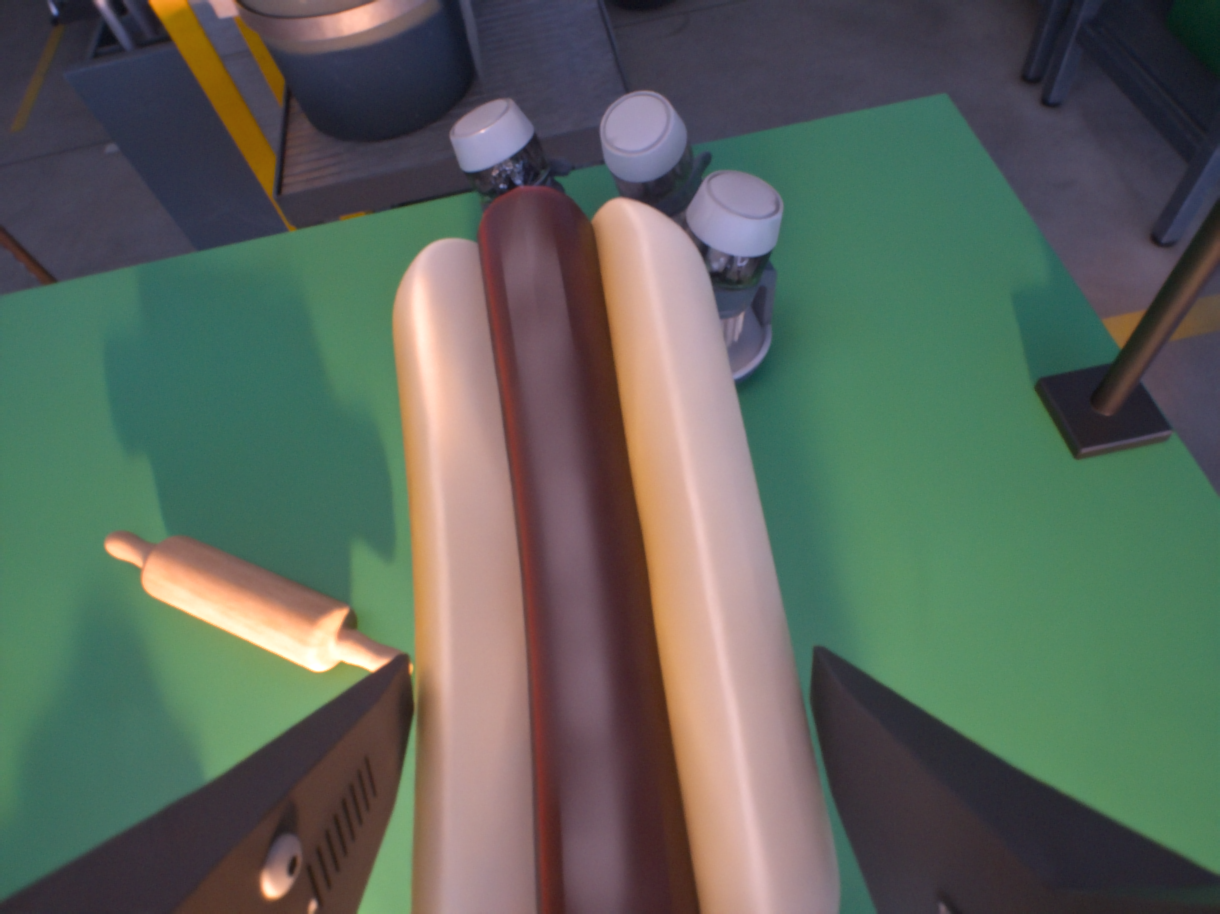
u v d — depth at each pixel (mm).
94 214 2026
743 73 2012
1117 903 59
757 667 113
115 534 509
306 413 582
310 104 1020
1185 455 481
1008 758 404
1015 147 1750
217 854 73
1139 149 1702
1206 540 452
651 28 2171
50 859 433
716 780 106
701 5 2203
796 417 529
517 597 132
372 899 404
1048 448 495
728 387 138
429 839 109
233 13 967
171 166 1345
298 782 85
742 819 101
